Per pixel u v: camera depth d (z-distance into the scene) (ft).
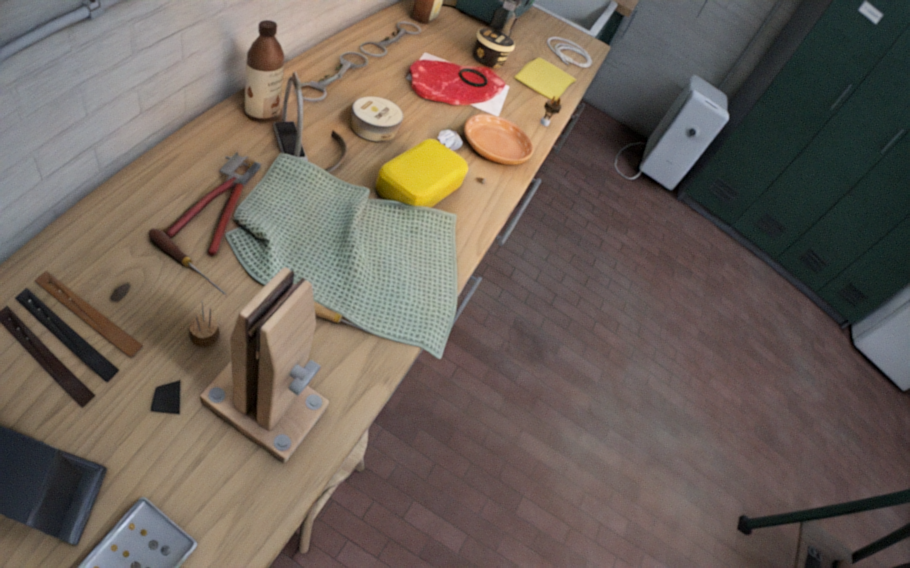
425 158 3.001
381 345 2.527
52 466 1.647
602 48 4.917
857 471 6.131
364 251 2.793
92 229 2.633
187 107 3.122
